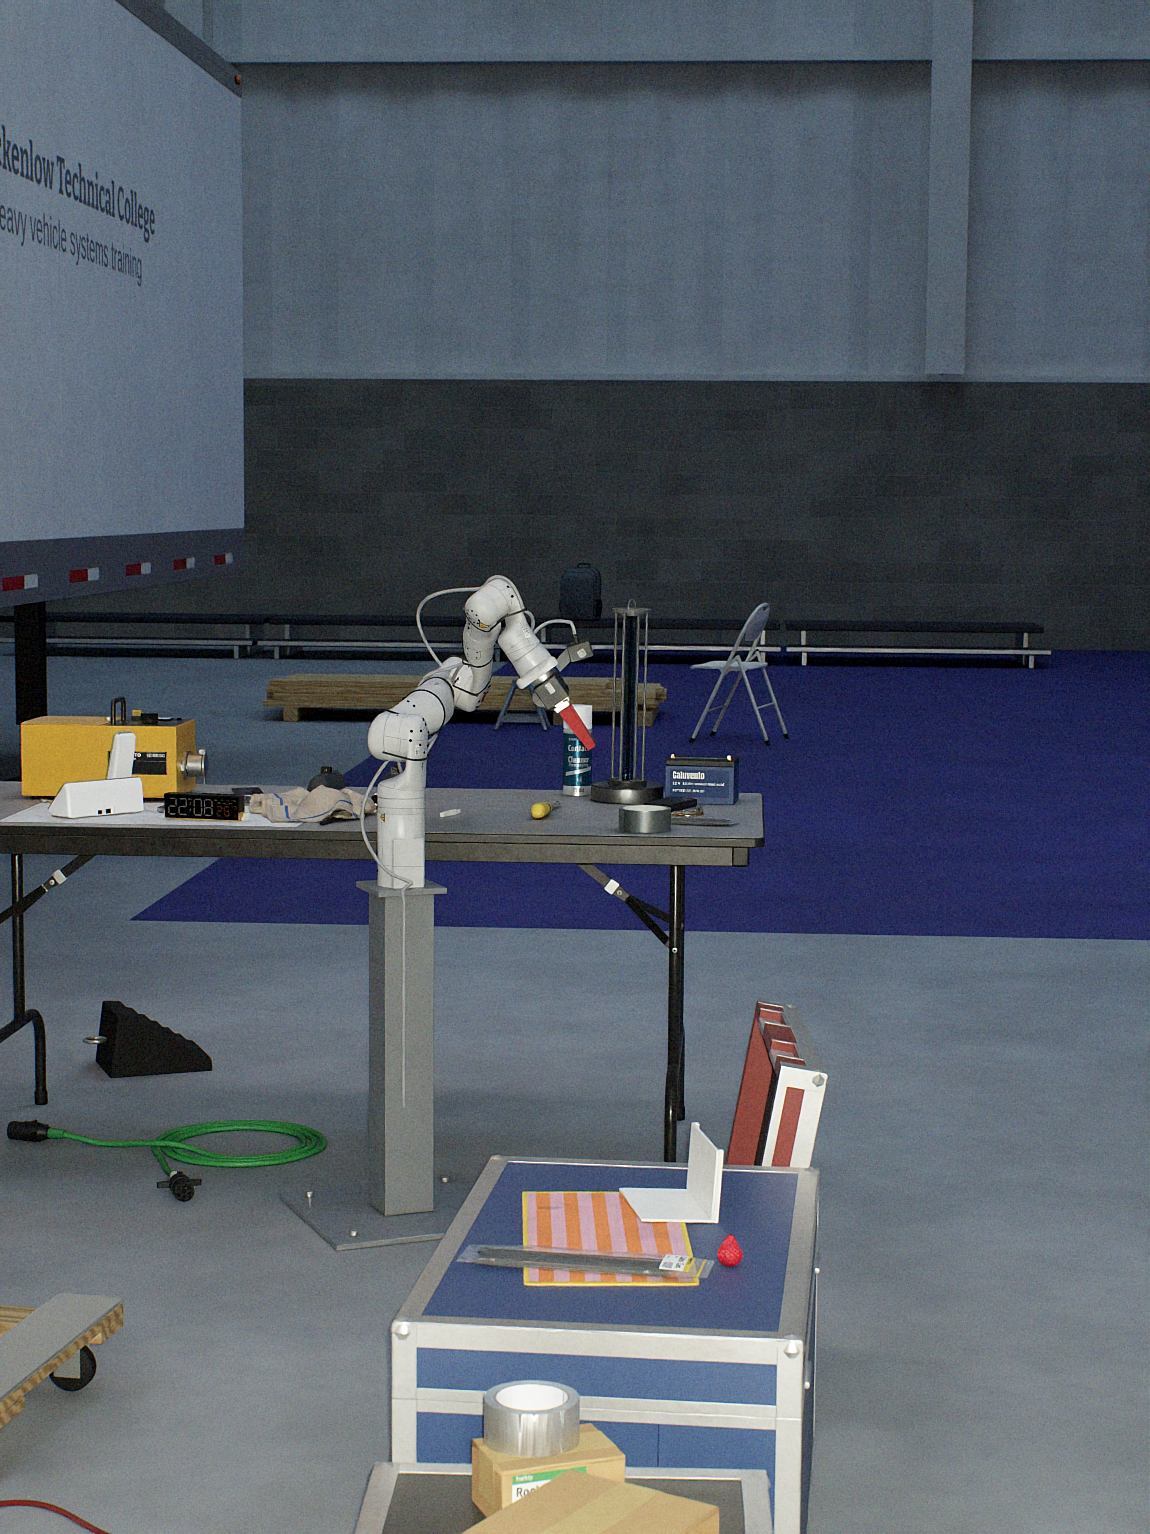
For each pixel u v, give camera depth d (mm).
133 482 11205
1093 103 23330
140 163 11244
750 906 8674
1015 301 23527
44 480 9792
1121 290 23450
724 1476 2812
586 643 4939
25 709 11965
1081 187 23418
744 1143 4247
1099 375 23575
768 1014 4167
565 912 8519
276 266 23961
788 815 11171
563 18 23531
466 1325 2954
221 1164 5258
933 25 22925
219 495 13024
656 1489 2778
